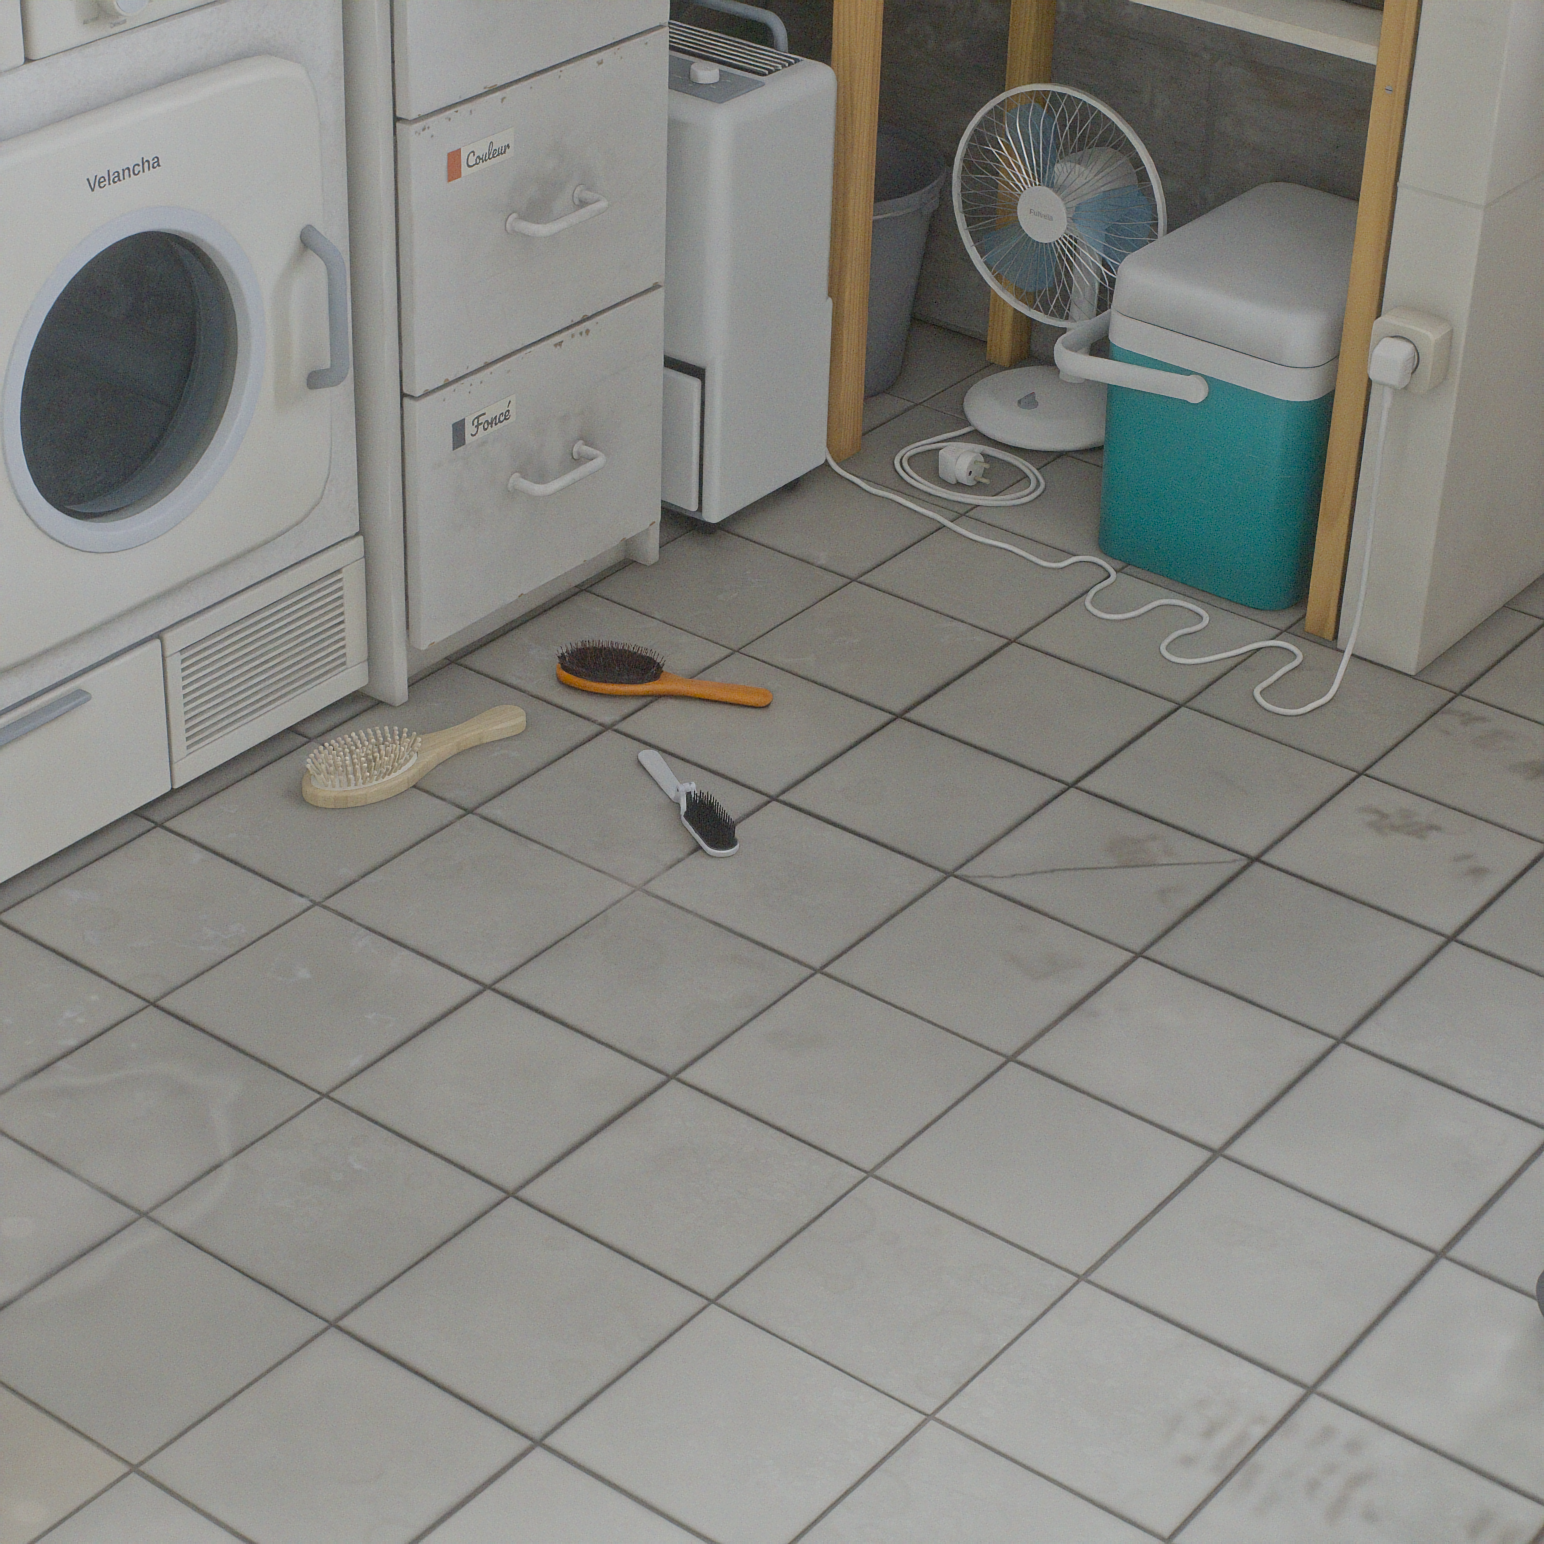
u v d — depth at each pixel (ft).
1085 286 12.498
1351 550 11.003
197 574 9.668
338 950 9.503
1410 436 10.689
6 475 8.907
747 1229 8.495
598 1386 7.974
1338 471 10.951
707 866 9.937
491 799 10.233
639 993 9.368
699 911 9.730
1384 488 10.828
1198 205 12.416
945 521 11.874
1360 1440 7.891
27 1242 8.361
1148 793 10.369
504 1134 8.800
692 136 10.927
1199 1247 8.487
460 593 10.646
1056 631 11.243
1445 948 9.683
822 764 10.456
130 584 9.438
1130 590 11.510
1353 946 9.678
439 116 9.783
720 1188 8.634
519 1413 7.884
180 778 10.073
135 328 10.241
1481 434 10.805
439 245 9.981
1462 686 11.007
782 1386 7.994
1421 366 10.407
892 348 12.726
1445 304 10.418
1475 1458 7.849
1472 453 10.798
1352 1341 8.193
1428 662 11.108
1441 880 9.994
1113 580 11.542
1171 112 12.320
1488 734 10.744
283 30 9.362
